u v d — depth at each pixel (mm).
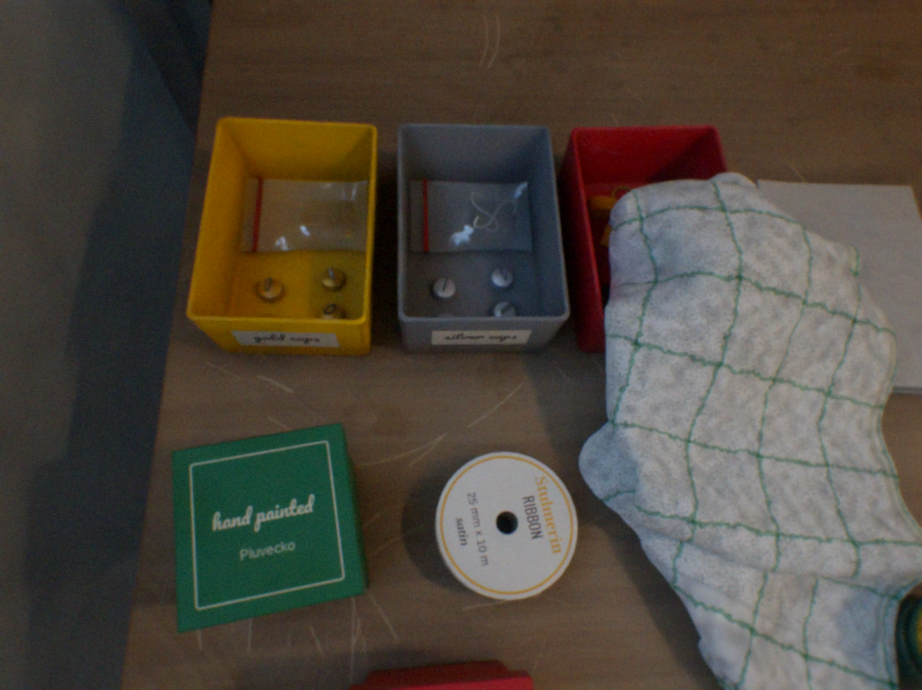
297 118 460
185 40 701
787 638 347
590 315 373
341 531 279
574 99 483
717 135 403
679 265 350
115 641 632
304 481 286
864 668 347
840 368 377
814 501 356
